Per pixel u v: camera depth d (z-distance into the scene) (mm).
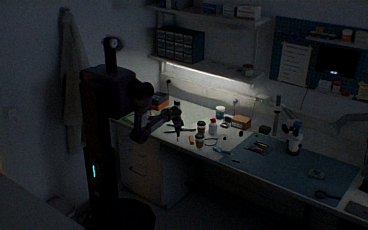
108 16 2829
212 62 2984
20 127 2492
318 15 2449
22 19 2303
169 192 3179
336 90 2471
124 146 3167
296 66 2640
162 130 2914
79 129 2777
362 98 2444
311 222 3030
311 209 3001
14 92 2391
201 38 2957
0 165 2478
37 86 2510
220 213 3205
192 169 3383
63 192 2947
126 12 2961
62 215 416
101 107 2205
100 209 2510
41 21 2406
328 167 2486
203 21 2999
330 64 2456
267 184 2343
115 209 2543
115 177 2456
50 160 2762
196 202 3329
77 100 2672
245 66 2706
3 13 2201
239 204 3065
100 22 2784
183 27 3139
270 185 2332
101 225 2576
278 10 2598
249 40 2812
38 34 2414
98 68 2318
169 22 3210
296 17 2540
